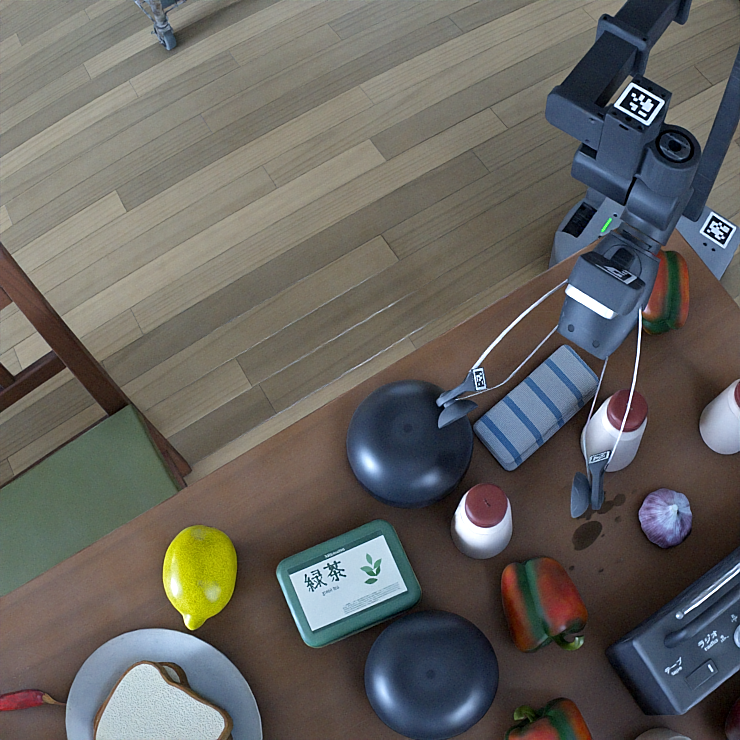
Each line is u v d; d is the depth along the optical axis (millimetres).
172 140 1950
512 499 863
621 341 710
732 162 1819
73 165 1950
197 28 2093
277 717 794
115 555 869
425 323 1718
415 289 1749
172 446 1527
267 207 1853
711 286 938
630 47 640
